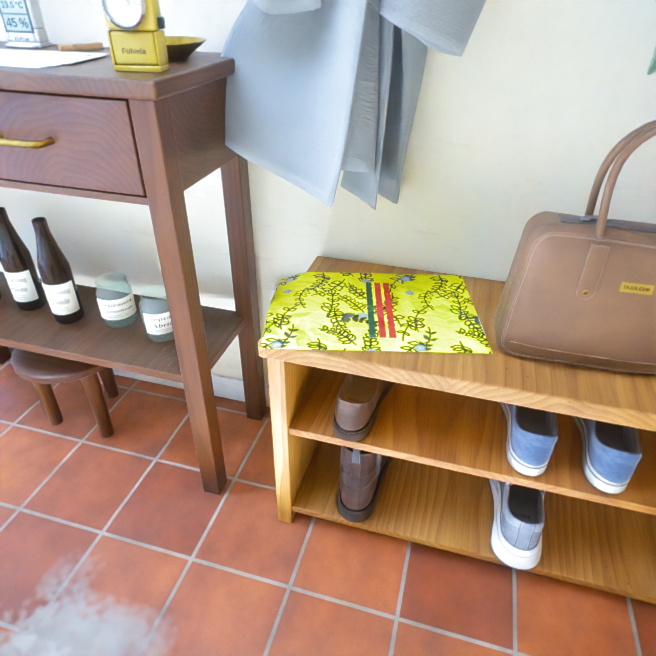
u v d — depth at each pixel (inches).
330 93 29.96
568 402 27.69
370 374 30.43
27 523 41.52
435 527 39.34
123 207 44.87
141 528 41.25
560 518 40.13
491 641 34.52
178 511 42.59
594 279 26.16
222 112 33.43
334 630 34.98
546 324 28.16
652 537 38.86
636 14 28.32
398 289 36.91
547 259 26.52
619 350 27.89
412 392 39.07
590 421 33.94
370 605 36.40
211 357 39.85
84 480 45.10
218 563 38.87
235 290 43.19
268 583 37.63
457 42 27.12
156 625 35.13
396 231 39.09
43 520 41.76
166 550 39.70
